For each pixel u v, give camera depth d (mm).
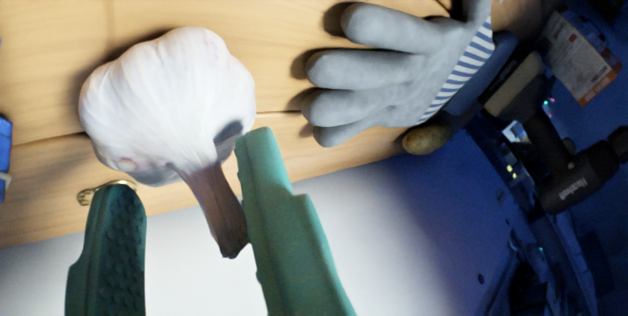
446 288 269
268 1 79
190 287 157
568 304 544
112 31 55
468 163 542
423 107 186
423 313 232
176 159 56
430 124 288
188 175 57
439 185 406
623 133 141
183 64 53
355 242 254
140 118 51
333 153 232
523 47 221
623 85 1189
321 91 132
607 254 1468
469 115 400
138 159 57
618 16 890
